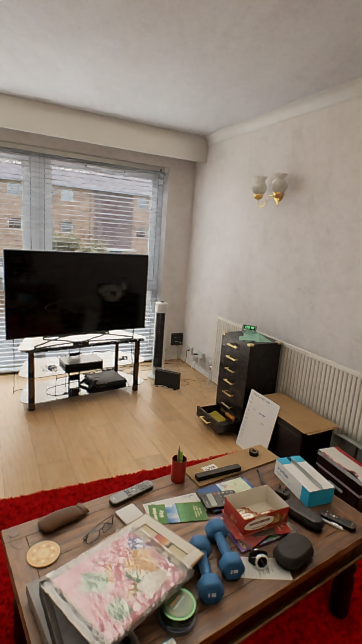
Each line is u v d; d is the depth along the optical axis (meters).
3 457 2.424
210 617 1.051
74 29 1.956
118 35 1.981
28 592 1.033
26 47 2.199
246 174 3.339
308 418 2.476
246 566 1.221
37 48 2.200
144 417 3.083
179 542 1.209
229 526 1.356
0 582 1.562
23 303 2.983
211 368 3.796
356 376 2.314
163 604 1.031
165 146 3.687
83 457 2.486
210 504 1.458
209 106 2.942
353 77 2.261
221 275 3.743
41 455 2.474
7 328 2.956
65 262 3.101
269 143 3.063
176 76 2.433
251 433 2.675
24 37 2.083
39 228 3.679
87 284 3.250
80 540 1.274
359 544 1.441
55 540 1.266
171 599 1.046
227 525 1.361
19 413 2.996
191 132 3.718
